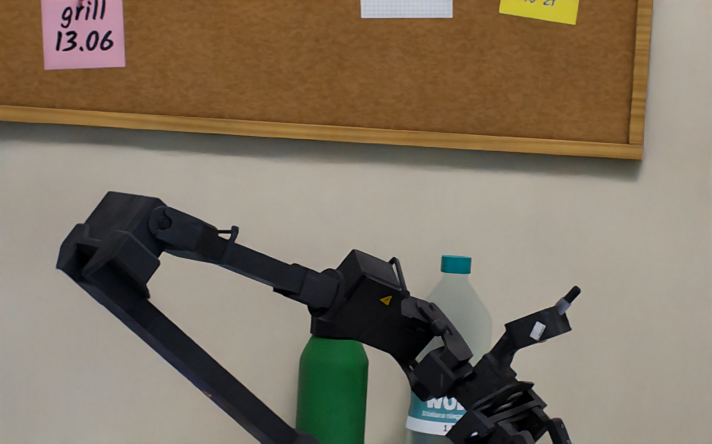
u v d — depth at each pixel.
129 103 2.125
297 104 2.144
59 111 2.112
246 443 2.172
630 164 2.200
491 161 2.183
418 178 2.175
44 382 2.145
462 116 2.164
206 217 2.153
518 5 2.162
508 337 1.660
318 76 2.145
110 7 2.115
